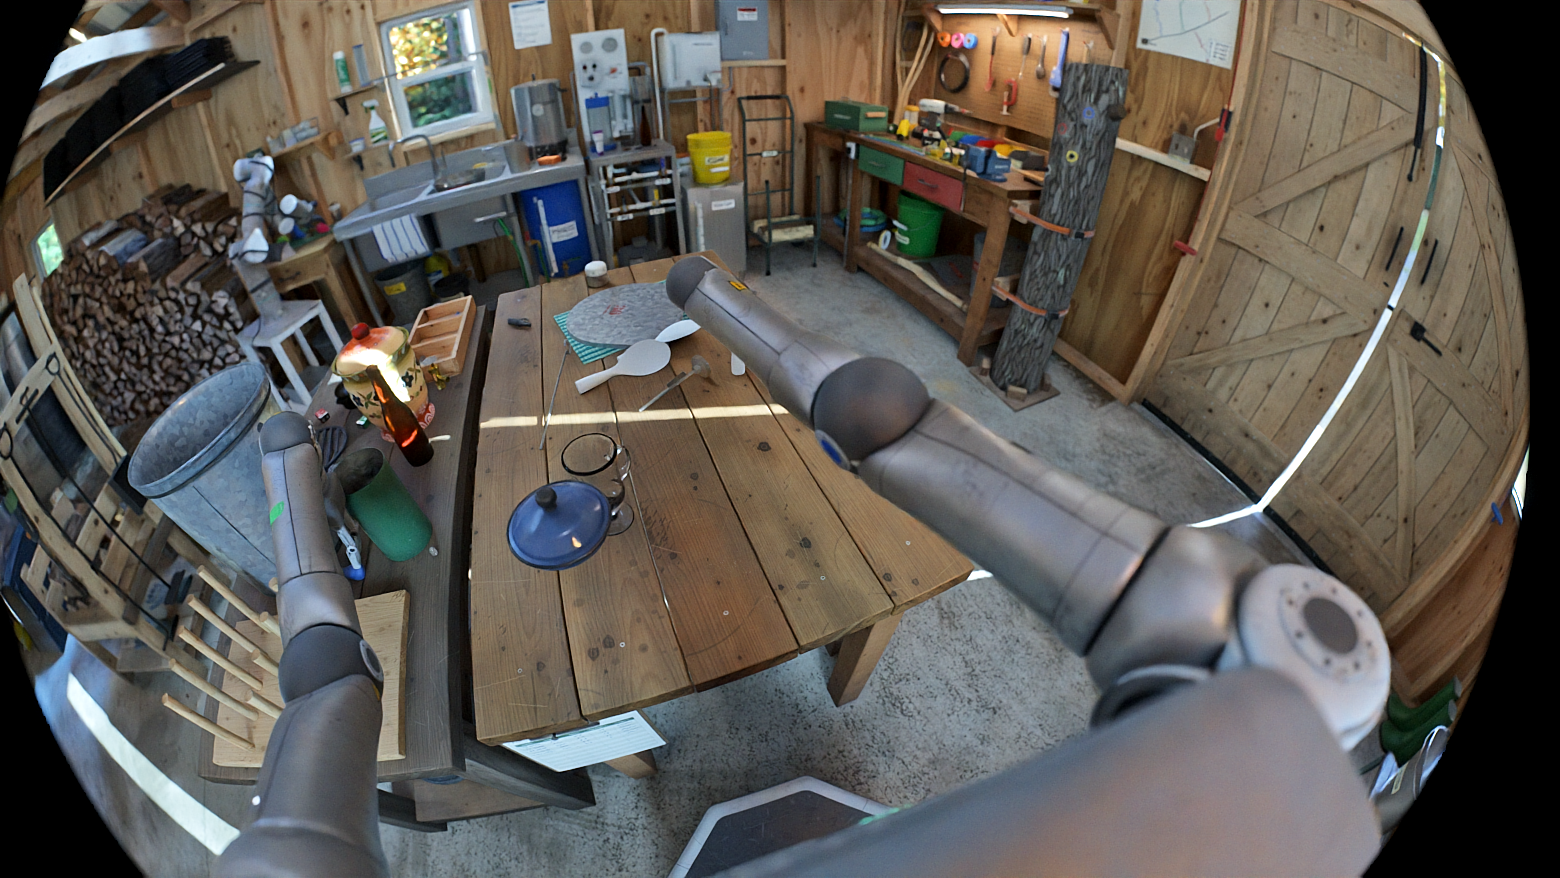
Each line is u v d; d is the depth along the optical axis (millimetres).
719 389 945
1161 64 1341
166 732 678
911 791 913
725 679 528
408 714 468
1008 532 245
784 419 872
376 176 2209
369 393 779
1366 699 71
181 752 657
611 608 587
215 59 1219
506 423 878
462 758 456
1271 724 66
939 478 290
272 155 1682
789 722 1077
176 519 398
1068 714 1002
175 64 1039
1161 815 60
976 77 2240
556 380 983
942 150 2055
